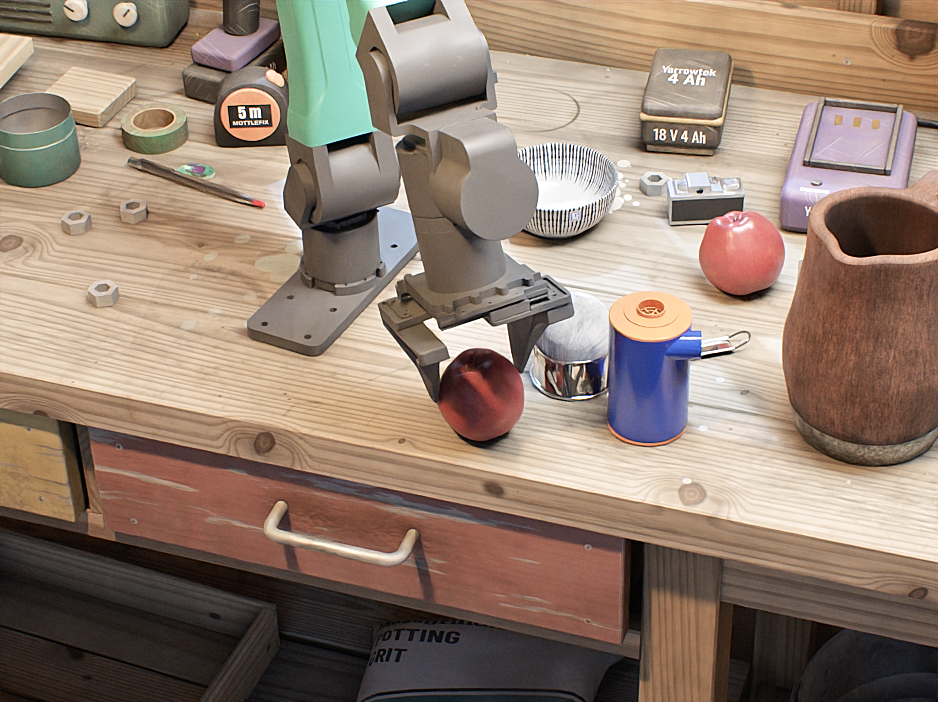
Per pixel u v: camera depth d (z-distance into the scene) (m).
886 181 1.735
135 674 2.331
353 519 1.614
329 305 1.672
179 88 1.985
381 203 1.634
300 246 1.761
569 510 1.516
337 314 1.662
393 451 1.542
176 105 1.960
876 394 1.453
